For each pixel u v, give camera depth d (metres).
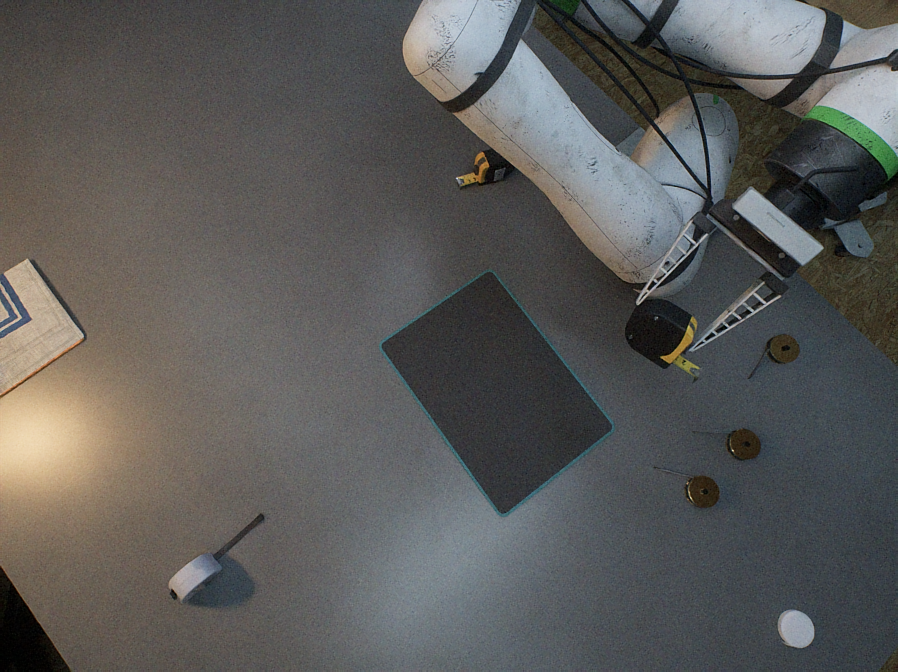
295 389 0.951
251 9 1.147
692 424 0.971
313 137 1.078
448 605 0.877
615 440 0.957
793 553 0.924
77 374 0.939
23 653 1.450
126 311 0.971
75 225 1.007
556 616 0.881
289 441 0.929
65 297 0.972
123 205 1.022
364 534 0.897
